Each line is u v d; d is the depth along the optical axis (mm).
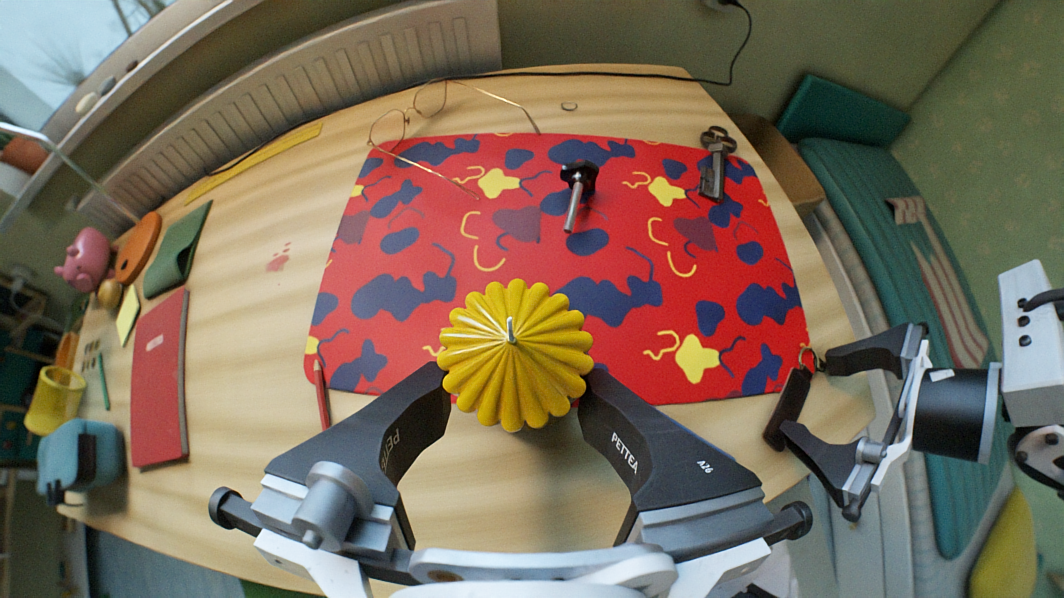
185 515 150
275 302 249
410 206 288
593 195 293
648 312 249
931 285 465
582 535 185
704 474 77
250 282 258
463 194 293
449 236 274
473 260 265
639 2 409
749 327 244
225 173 329
